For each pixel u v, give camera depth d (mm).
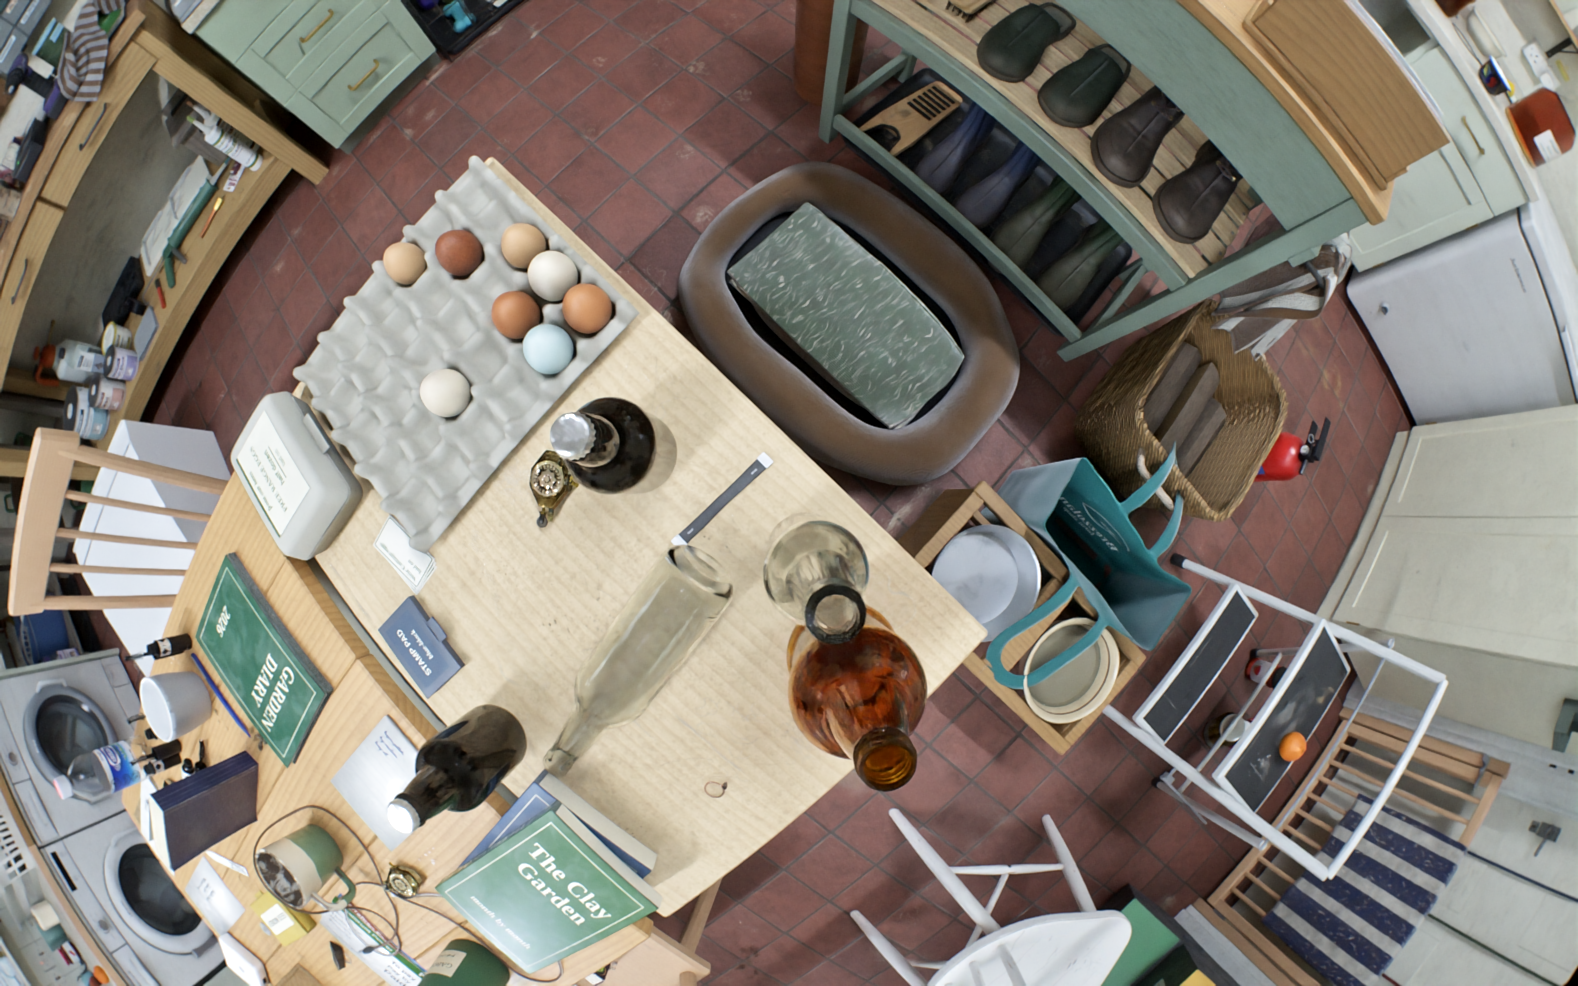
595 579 494
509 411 483
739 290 1152
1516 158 388
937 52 776
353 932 436
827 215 1191
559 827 411
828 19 961
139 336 1003
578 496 498
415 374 484
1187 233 710
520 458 500
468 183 492
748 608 494
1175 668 979
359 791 451
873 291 1142
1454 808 612
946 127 1266
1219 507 958
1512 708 465
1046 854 1170
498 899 405
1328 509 1225
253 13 637
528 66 1281
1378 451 1239
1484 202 569
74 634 1025
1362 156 356
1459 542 784
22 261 422
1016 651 965
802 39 1061
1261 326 674
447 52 1286
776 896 1162
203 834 340
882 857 1171
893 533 1215
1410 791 823
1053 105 724
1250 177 510
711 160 1264
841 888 1164
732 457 501
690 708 488
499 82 1276
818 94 1227
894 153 1183
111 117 493
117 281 987
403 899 437
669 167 1261
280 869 385
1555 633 349
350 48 949
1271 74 373
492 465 473
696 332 1117
